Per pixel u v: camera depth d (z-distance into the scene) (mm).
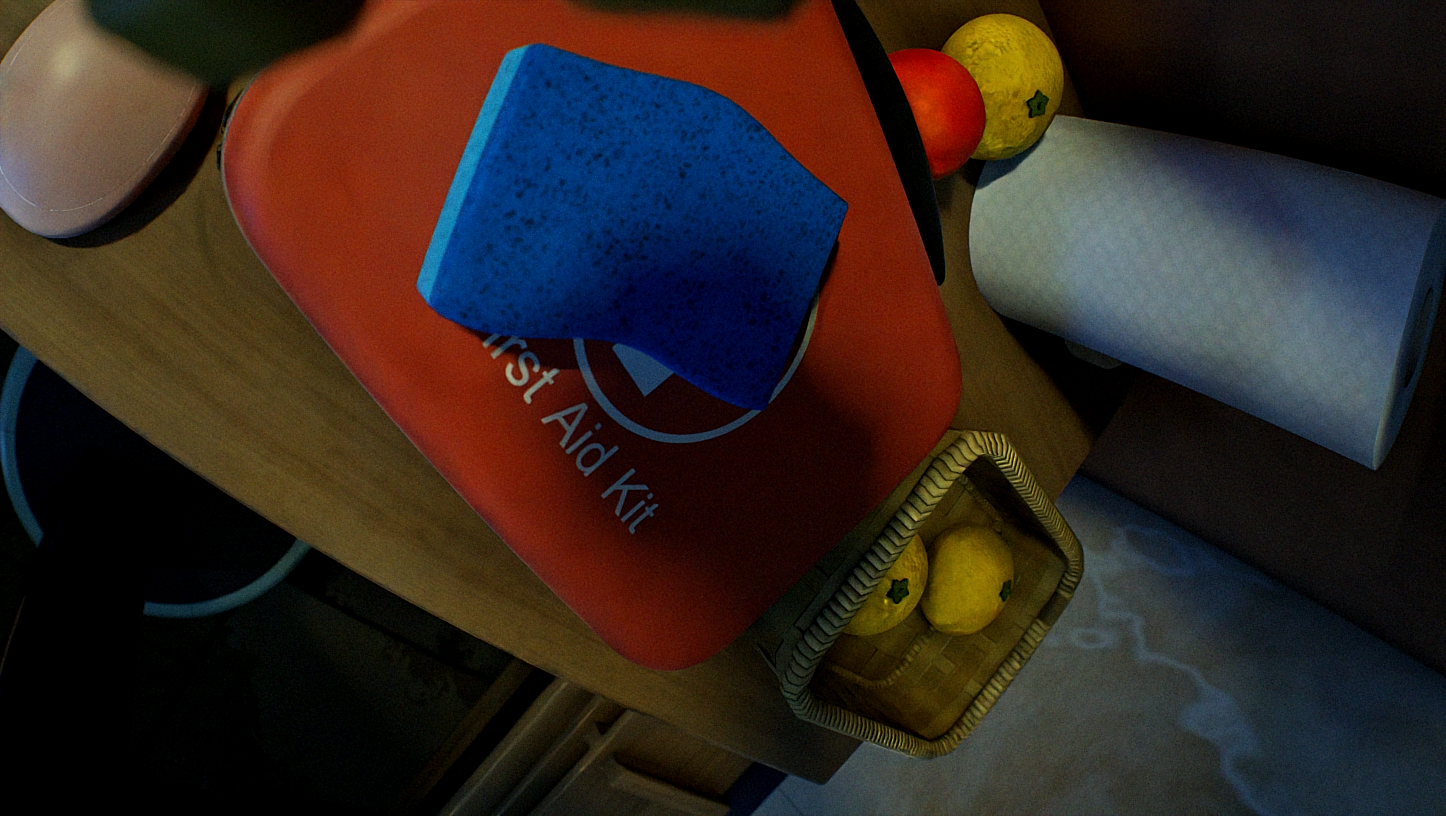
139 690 902
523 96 152
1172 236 293
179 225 202
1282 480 568
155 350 210
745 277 198
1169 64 338
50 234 169
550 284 170
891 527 336
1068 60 395
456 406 196
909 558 379
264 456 244
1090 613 850
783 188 195
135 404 211
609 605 247
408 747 1212
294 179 154
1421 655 552
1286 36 264
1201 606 768
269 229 155
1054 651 851
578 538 231
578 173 165
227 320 222
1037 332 459
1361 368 227
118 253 193
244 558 764
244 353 229
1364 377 227
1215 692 704
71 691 395
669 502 245
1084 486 949
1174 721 715
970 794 808
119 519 615
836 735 504
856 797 887
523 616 330
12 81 140
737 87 208
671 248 184
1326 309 236
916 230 267
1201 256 282
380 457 270
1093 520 915
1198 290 286
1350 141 278
